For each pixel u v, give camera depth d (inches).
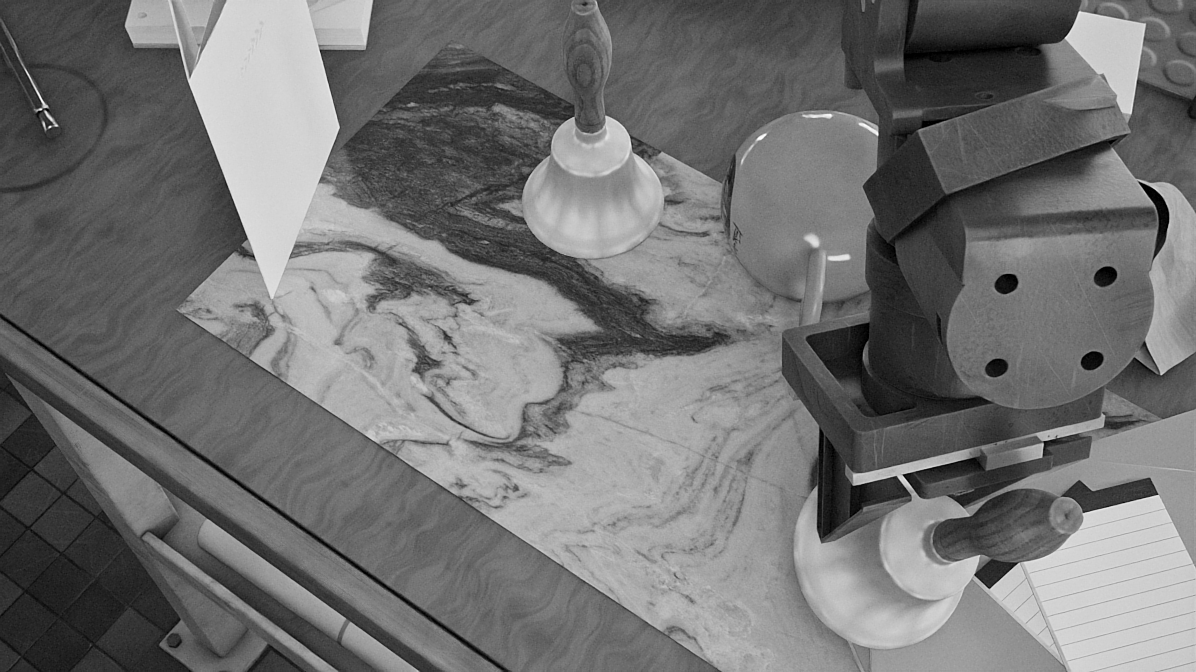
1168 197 29.30
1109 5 35.93
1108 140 17.10
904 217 17.31
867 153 30.45
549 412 30.13
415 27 36.11
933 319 16.77
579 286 31.81
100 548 65.63
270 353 31.02
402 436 29.89
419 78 35.15
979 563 26.99
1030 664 25.94
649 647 27.41
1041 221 15.66
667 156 33.73
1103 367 16.63
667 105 34.60
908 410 20.03
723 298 31.58
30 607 64.17
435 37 35.92
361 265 32.21
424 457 29.62
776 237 29.71
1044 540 19.43
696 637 27.46
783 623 27.58
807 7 36.25
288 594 50.30
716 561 28.28
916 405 20.23
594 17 27.73
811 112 31.25
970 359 16.46
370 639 49.18
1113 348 16.50
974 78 17.36
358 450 29.76
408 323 31.37
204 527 51.56
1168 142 33.74
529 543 28.56
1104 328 16.34
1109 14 35.77
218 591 50.51
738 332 31.10
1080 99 16.75
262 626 49.80
